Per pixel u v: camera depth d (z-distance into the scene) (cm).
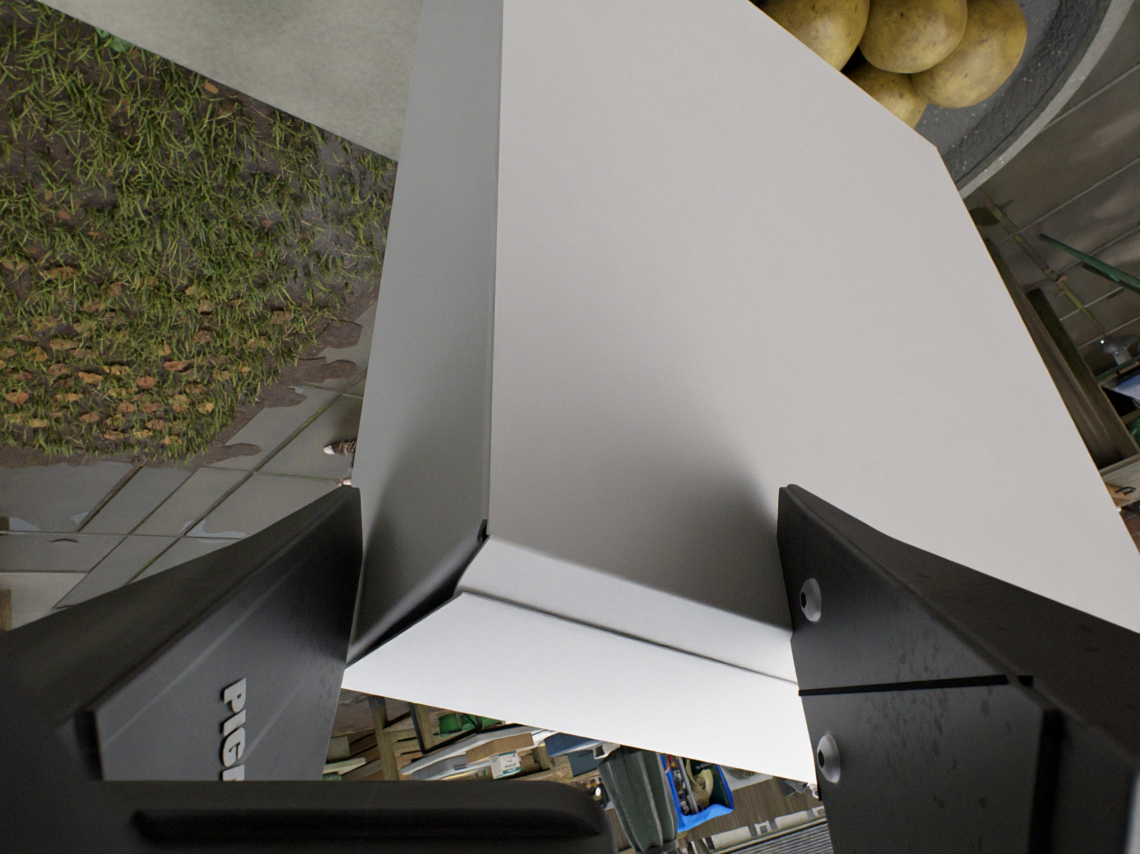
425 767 370.6
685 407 13.9
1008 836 7.0
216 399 201.1
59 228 144.2
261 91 37.3
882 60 59.1
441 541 11.1
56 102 122.0
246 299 175.6
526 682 13.3
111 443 208.9
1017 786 6.9
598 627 11.8
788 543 12.7
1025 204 233.7
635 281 15.1
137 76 123.0
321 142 144.7
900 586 9.0
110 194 141.8
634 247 15.7
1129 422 382.5
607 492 11.7
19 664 7.1
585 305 13.8
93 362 179.5
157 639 7.6
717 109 22.0
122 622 8.0
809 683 11.8
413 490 12.6
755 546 13.0
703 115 21.3
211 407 206.6
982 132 75.5
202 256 158.5
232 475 242.0
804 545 11.9
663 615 11.8
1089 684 6.8
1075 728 6.3
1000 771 7.1
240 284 170.9
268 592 9.7
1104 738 6.0
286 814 5.2
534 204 14.5
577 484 11.4
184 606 8.4
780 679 13.6
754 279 18.0
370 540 13.5
